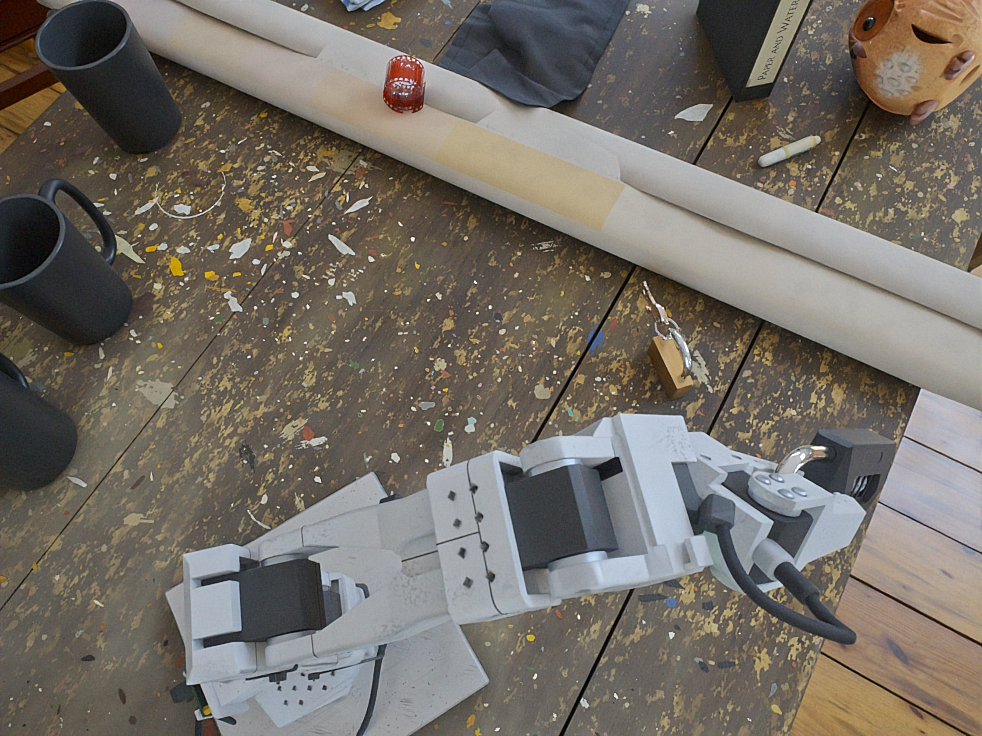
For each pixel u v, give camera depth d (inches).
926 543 49.36
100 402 24.15
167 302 25.55
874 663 46.60
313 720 19.41
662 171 24.74
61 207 27.48
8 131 68.80
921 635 47.10
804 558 11.01
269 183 27.39
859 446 12.82
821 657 46.90
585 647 20.31
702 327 24.04
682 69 28.51
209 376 24.30
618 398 23.20
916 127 26.79
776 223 23.51
